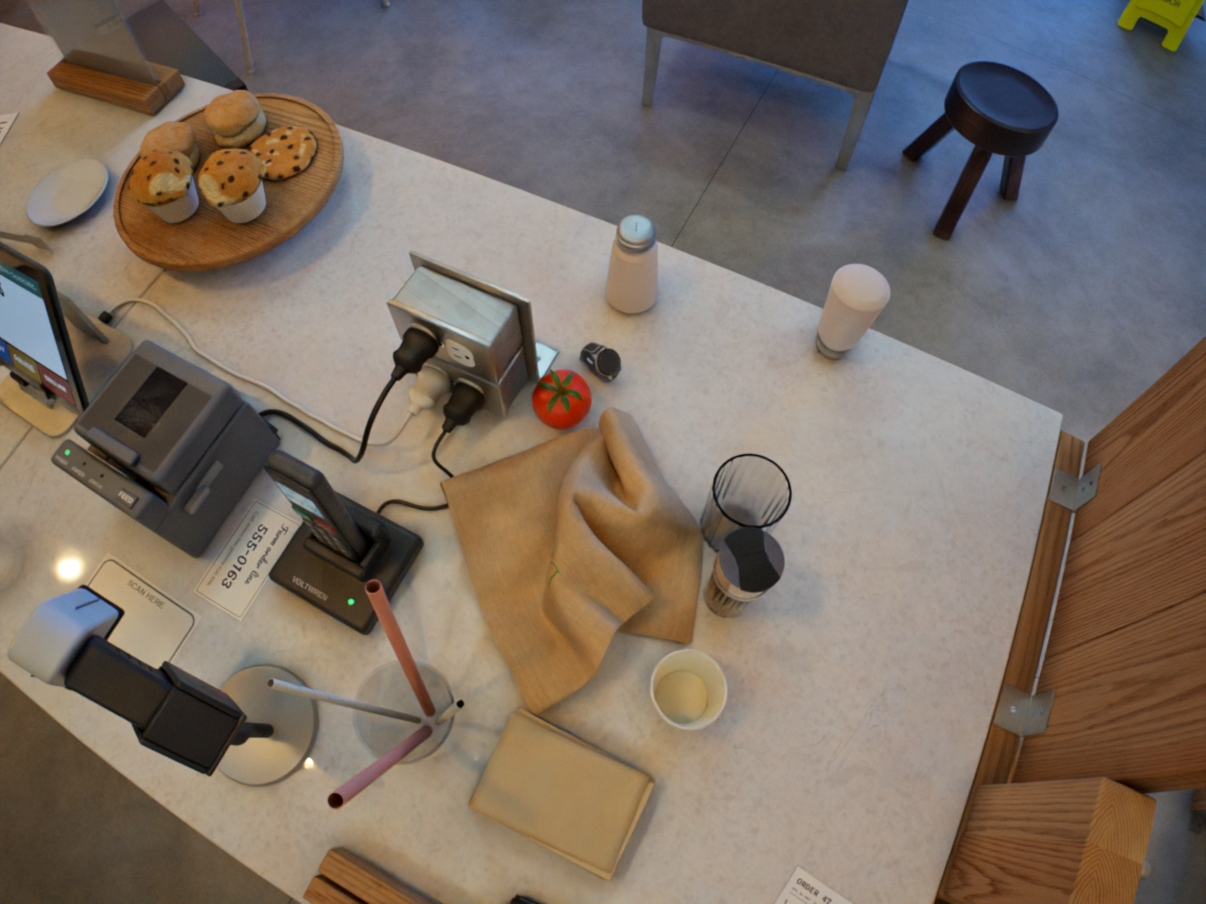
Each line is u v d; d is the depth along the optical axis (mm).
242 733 482
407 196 864
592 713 609
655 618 639
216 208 780
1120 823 408
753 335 782
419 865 552
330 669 619
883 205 2109
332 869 522
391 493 694
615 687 620
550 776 563
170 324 778
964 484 709
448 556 668
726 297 804
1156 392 613
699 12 1891
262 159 800
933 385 760
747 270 1982
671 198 2095
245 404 635
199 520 633
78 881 1271
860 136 2242
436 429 725
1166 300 1992
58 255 824
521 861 556
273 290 799
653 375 758
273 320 781
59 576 646
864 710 613
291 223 766
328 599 625
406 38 2429
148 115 938
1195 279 2037
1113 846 402
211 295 796
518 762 567
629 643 637
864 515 693
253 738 579
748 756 595
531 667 604
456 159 2153
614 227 846
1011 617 650
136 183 714
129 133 922
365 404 736
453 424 684
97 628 424
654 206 2079
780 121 2260
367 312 787
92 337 763
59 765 1372
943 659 632
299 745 582
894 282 1979
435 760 589
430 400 691
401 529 656
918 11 2592
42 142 920
